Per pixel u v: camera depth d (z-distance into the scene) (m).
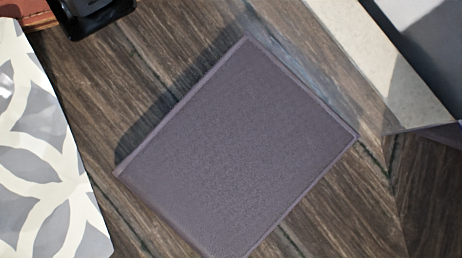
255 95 0.482
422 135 0.394
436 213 0.403
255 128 0.481
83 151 0.495
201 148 0.481
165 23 0.499
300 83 0.483
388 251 0.494
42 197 0.492
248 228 0.479
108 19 0.476
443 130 0.358
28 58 0.481
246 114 0.482
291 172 0.480
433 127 0.372
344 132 0.482
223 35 0.499
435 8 0.432
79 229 0.491
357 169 0.496
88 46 0.498
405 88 0.501
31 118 0.492
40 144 0.493
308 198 0.495
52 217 0.491
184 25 0.499
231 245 0.479
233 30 0.499
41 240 0.491
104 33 0.498
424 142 0.394
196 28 0.499
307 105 0.483
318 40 0.499
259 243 0.479
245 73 0.483
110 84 0.497
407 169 0.442
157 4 0.499
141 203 0.494
